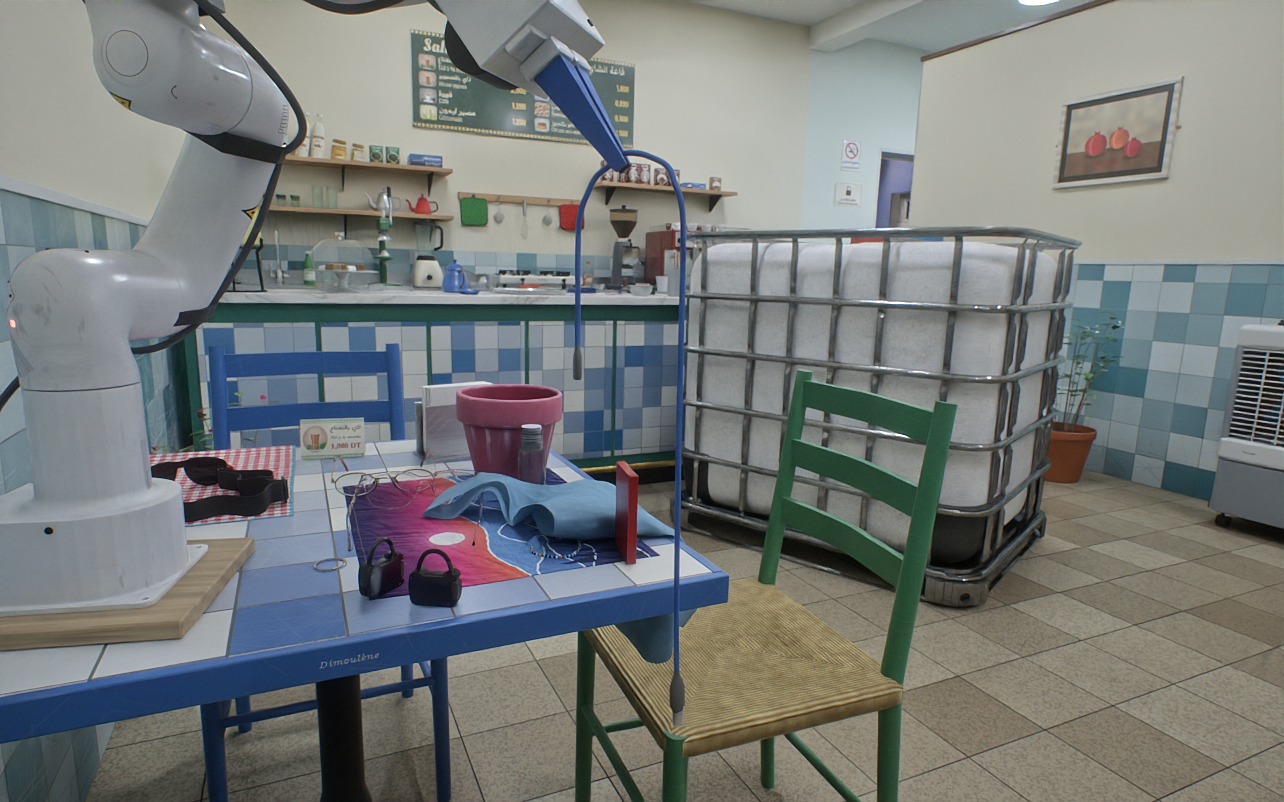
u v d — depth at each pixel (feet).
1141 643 6.986
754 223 19.949
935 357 7.424
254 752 5.113
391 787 4.803
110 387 1.929
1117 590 8.182
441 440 3.667
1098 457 13.256
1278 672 6.521
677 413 1.743
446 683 4.551
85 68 5.695
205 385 8.846
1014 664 6.544
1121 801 4.844
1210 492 11.648
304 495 3.057
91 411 1.901
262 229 15.044
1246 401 10.003
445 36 1.683
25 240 4.169
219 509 2.777
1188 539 9.888
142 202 7.616
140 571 1.977
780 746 5.322
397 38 15.464
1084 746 5.410
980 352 7.230
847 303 7.838
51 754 4.078
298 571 2.301
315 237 15.482
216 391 4.878
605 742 3.939
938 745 5.379
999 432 7.480
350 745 3.028
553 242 17.677
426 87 15.821
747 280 8.734
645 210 18.535
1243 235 11.051
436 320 9.877
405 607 2.076
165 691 1.717
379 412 5.355
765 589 4.493
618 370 11.130
